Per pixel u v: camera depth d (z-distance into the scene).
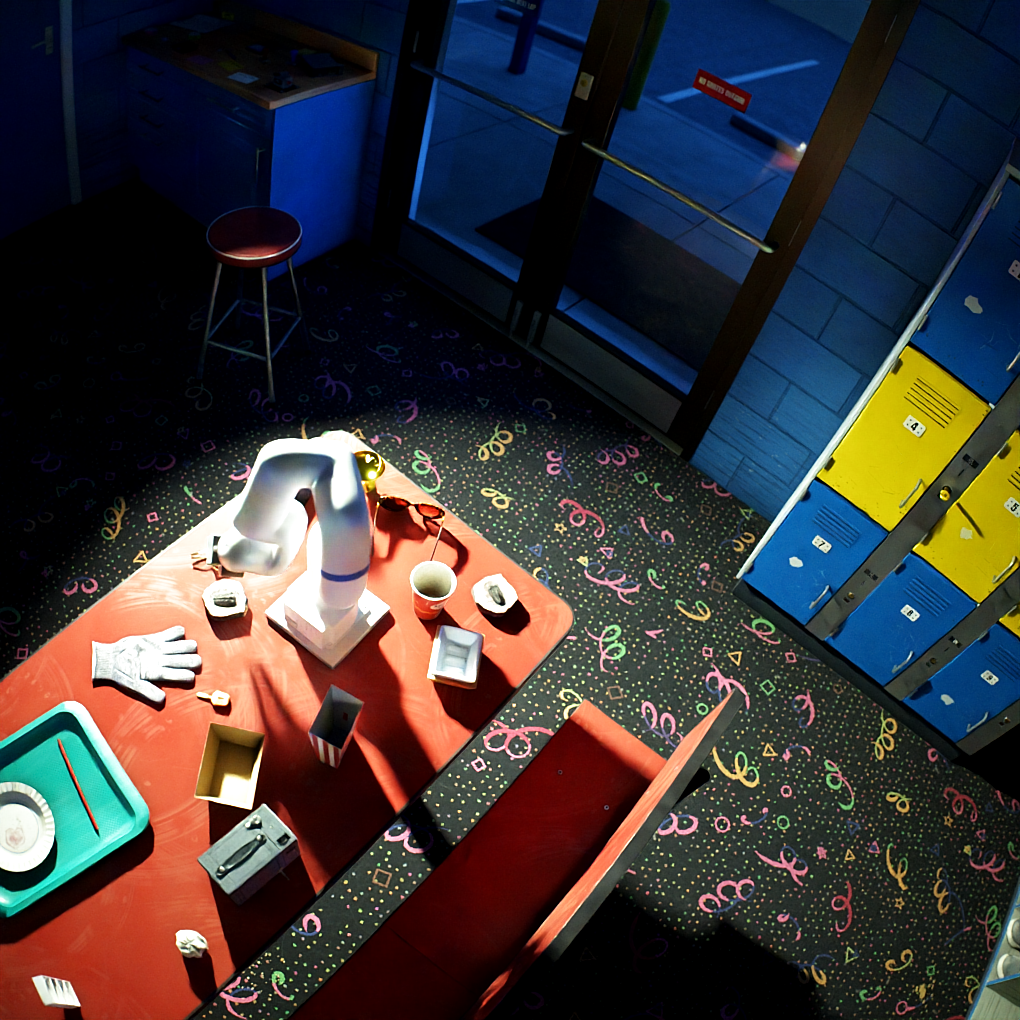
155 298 3.116
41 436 2.546
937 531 2.075
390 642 1.583
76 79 2.922
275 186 2.954
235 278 3.294
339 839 1.307
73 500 2.423
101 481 2.498
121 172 3.576
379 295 3.407
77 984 0.993
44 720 1.265
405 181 3.282
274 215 2.555
